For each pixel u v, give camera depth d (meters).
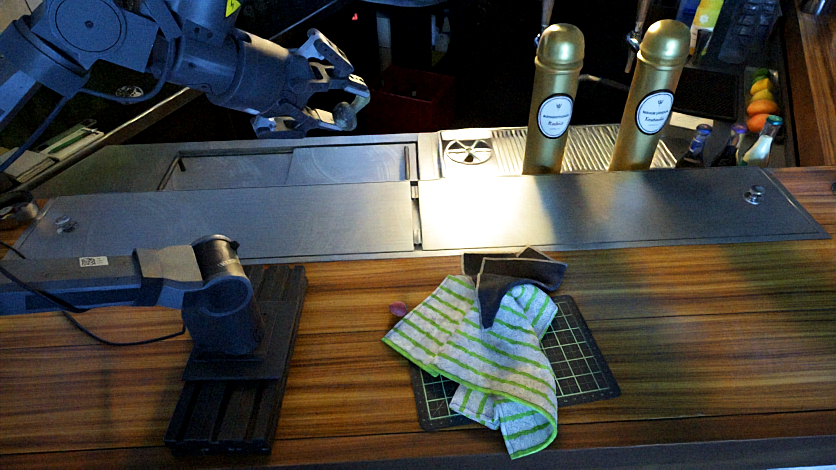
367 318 0.794
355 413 0.678
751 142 1.360
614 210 0.973
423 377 0.713
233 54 0.479
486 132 1.365
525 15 3.994
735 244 0.902
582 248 0.899
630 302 0.809
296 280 0.800
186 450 0.628
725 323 0.776
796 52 1.565
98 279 0.539
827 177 1.041
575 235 0.923
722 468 0.694
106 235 0.944
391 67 2.685
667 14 2.621
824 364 0.721
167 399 0.698
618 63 3.770
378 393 0.699
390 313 0.801
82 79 0.421
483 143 1.370
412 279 0.853
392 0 2.260
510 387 0.675
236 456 0.638
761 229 0.927
